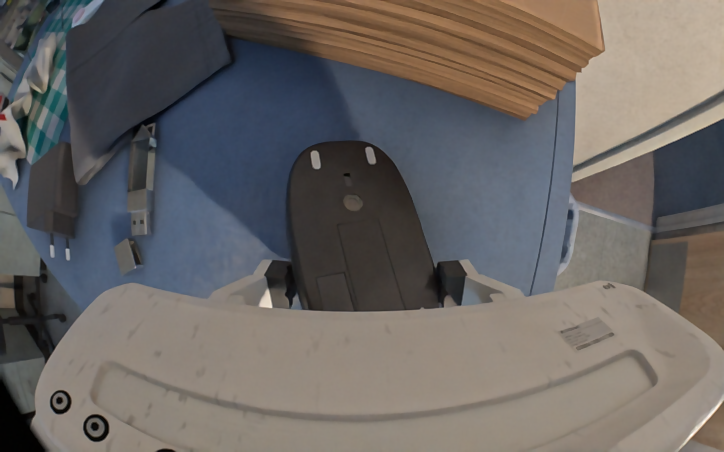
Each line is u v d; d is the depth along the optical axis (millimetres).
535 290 165
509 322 76
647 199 1273
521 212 177
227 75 169
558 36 114
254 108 166
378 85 183
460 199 173
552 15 110
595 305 80
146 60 145
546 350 63
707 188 1418
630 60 324
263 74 173
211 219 145
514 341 68
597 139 548
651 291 1079
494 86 168
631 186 1271
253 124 164
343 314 77
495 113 192
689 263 906
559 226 178
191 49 164
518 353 63
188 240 138
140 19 151
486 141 185
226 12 148
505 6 109
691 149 1465
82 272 107
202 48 165
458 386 53
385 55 168
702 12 195
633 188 1270
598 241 1160
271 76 173
